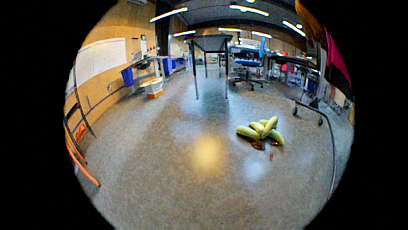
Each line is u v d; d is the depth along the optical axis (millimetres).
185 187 340
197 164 449
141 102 1264
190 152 516
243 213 214
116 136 603
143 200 236
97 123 824
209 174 399
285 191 234
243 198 277
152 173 383
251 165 414
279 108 871
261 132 499
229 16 4827
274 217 141
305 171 263
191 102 1073
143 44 2178
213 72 3089
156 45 2979
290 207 142
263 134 529
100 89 988
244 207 238
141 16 1231
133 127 725
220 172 405
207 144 562
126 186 266
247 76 1476
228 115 811
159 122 778
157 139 603
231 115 808
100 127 722
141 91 1943
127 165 387
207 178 381
